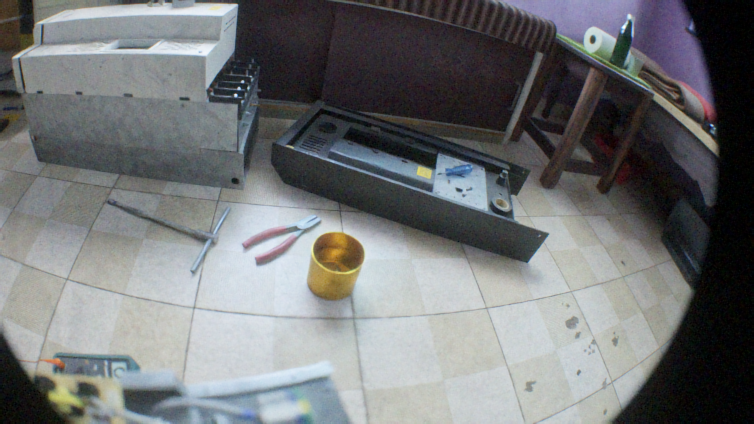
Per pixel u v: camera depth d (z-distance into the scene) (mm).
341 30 1009
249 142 962
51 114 658
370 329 582
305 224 770
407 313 622
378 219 841
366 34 1023
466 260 763
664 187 1359
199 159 780
